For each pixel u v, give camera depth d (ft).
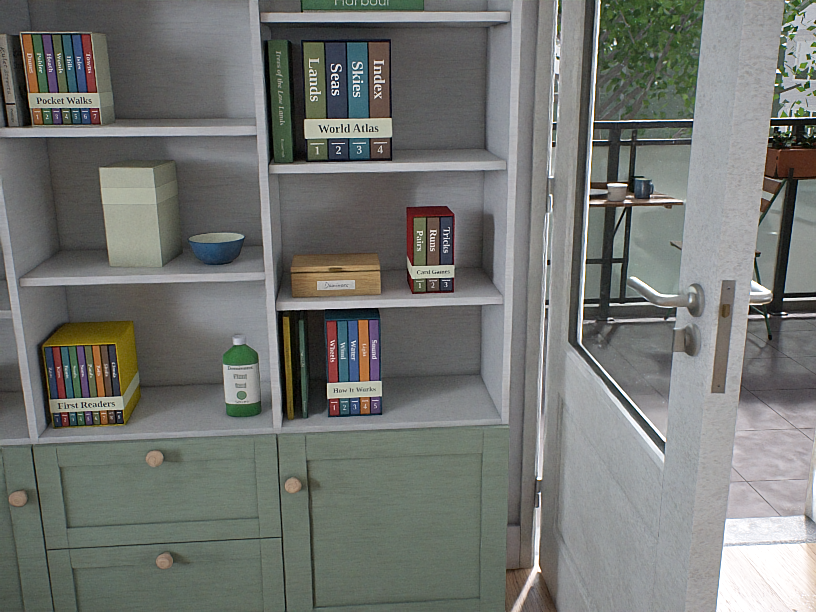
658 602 4.825
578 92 6.235
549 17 6.524
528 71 6.676
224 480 6.244
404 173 6.714
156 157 6.530
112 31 6.255
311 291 6.120
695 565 4.382
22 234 5.892
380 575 6.573
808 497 8.727
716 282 3.956
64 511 6.186
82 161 6.495
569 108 6.352
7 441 6.067
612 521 5.643
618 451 5.442
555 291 6.919
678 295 4.144
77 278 5.826
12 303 5.793
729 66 3.764
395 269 6.929
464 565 6.608
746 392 12.045
